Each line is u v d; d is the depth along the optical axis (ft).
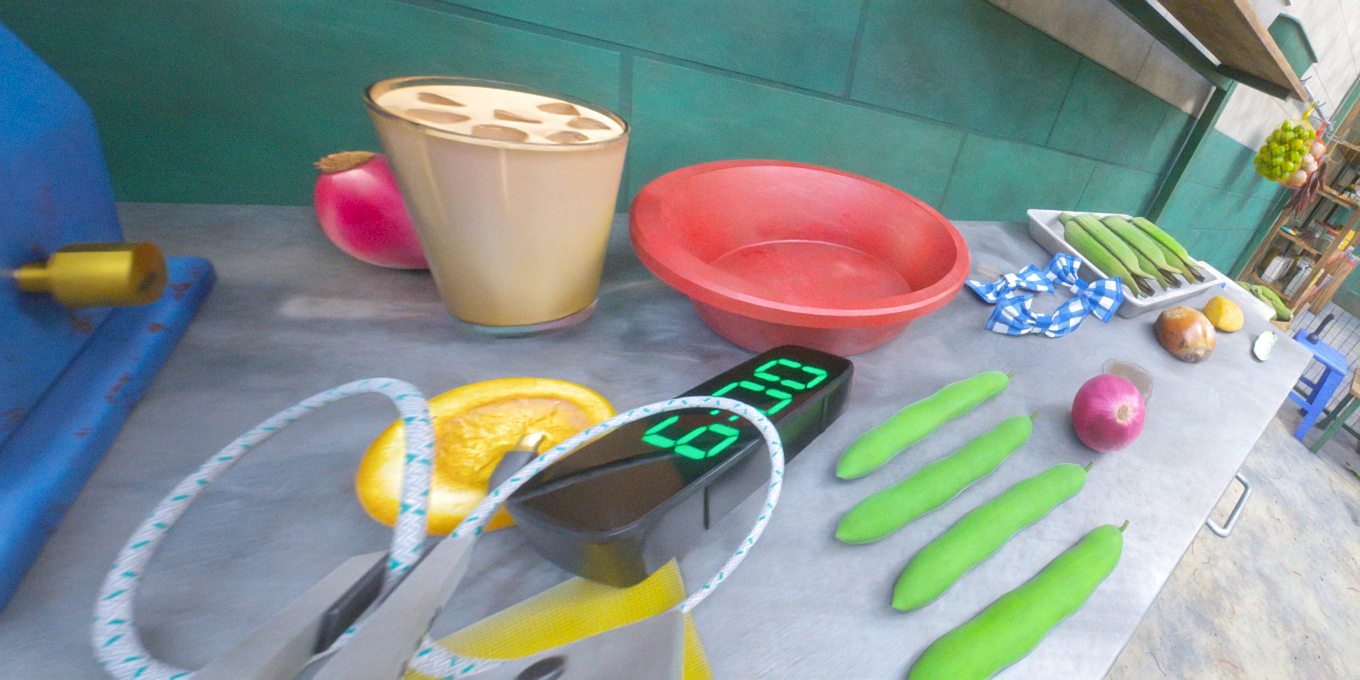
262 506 0.585
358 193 0.818
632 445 0.709
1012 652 0.762
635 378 0.934
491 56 1.146
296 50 0.961
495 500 0.588
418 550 0.438
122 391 0.586
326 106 1.023
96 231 0.591
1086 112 2.972
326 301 0.814
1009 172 2.769
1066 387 1.534
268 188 1.029
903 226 1.674
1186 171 4.220
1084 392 1.310
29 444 0.514
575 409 0.731
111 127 0.874
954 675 0.697
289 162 1.029
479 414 0.647
